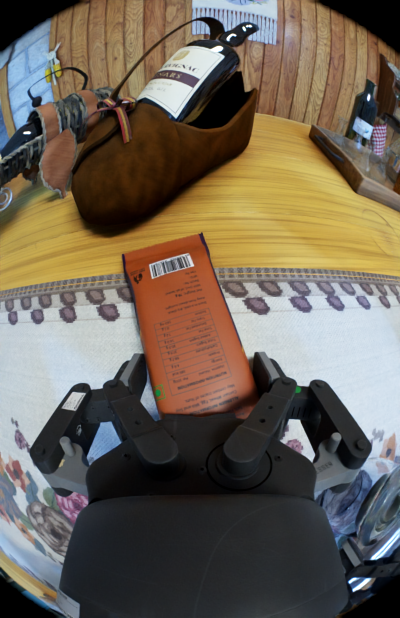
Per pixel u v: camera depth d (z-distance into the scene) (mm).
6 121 426
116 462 63
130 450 70
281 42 313
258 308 182
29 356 161
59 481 56
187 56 113
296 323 177
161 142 148
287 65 471
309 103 676
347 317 180
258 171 265
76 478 57
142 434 68
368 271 205
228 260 202
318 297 187
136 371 130
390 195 246
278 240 214
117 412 81
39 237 220
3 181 160
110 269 198
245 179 255
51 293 186
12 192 285
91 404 101
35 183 282
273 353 167
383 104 357
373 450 128
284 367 163
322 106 665
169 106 149
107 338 170
